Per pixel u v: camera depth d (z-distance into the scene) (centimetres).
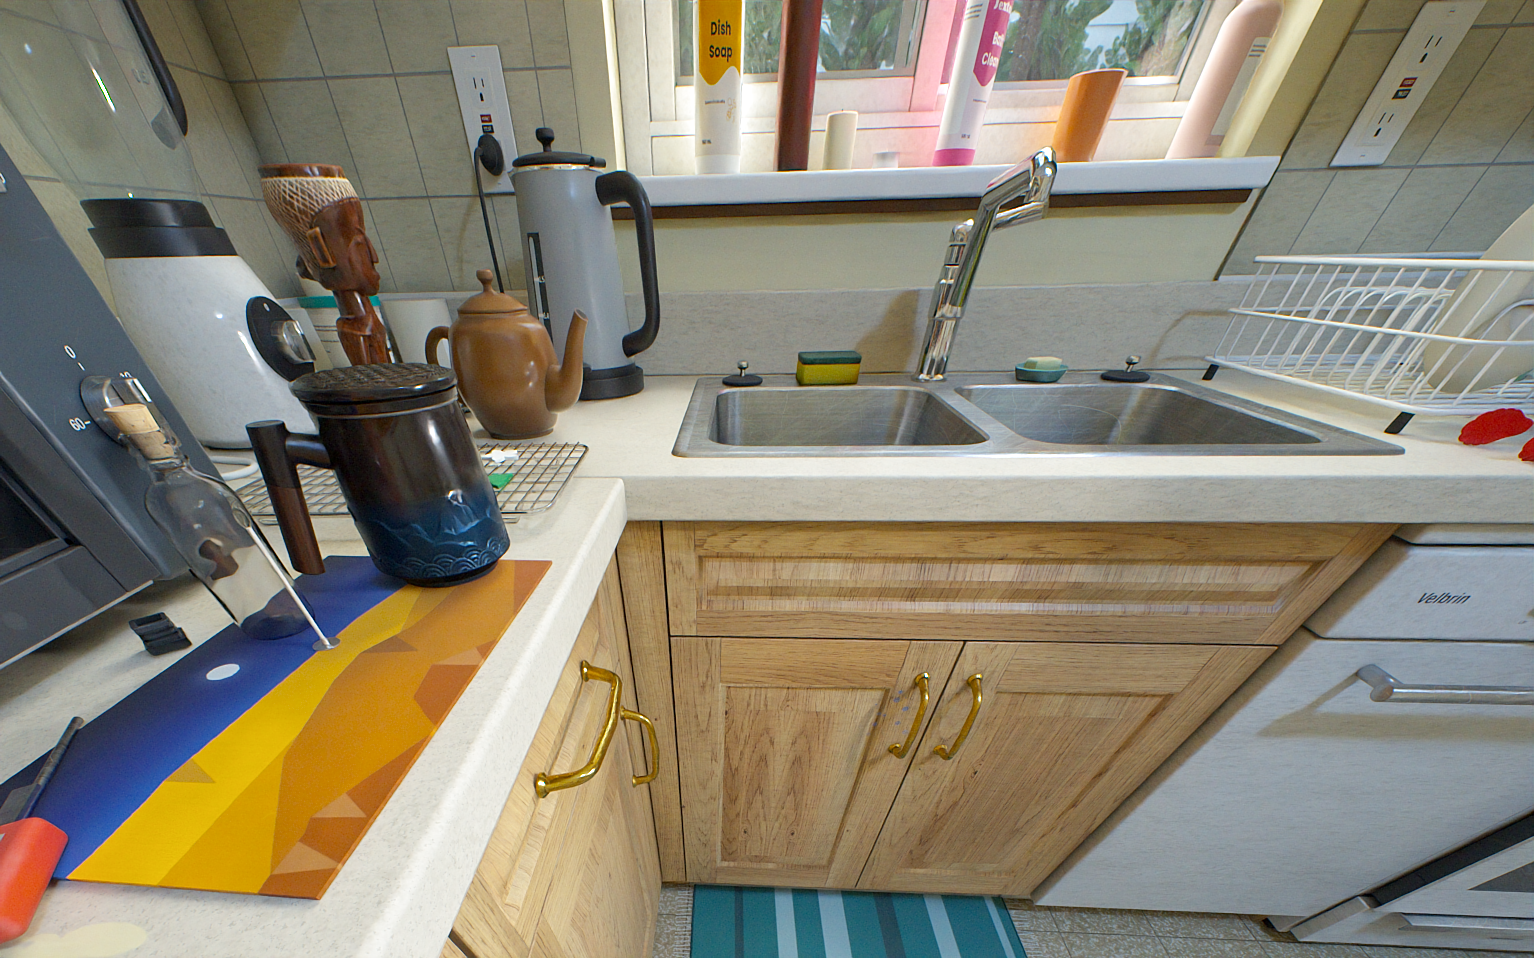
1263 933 114.0
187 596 32.6
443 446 26.9
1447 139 64.1
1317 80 61.9
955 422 63.6
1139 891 100.9
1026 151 71.9
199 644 28.5
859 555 55.4
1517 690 55.5
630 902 75.2
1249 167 65.6
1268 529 51.0
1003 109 69.4
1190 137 65.8
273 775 20.8
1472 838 83.2
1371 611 54.4
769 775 83.9
